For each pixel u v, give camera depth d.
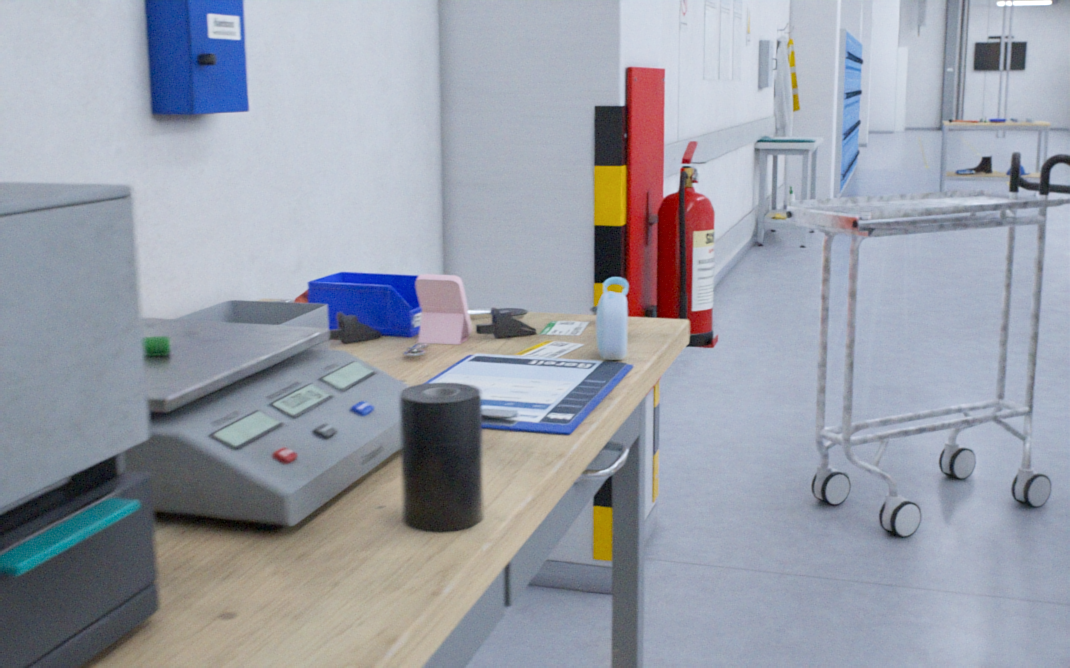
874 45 29.395
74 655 0.739
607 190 2.846
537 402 1.375
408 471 0.993
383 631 0.812
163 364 1.110
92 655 0.757
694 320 3.038
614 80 2.801
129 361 0.779
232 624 0.824
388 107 2.639
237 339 1.217
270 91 2.143
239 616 0.837
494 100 2.893
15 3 1.520
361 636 0.805
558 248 2.911
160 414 1.035
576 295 2.919
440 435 0.975
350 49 2.444
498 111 2.895
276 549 0.957
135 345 0.784
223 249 2.017
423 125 2.837
